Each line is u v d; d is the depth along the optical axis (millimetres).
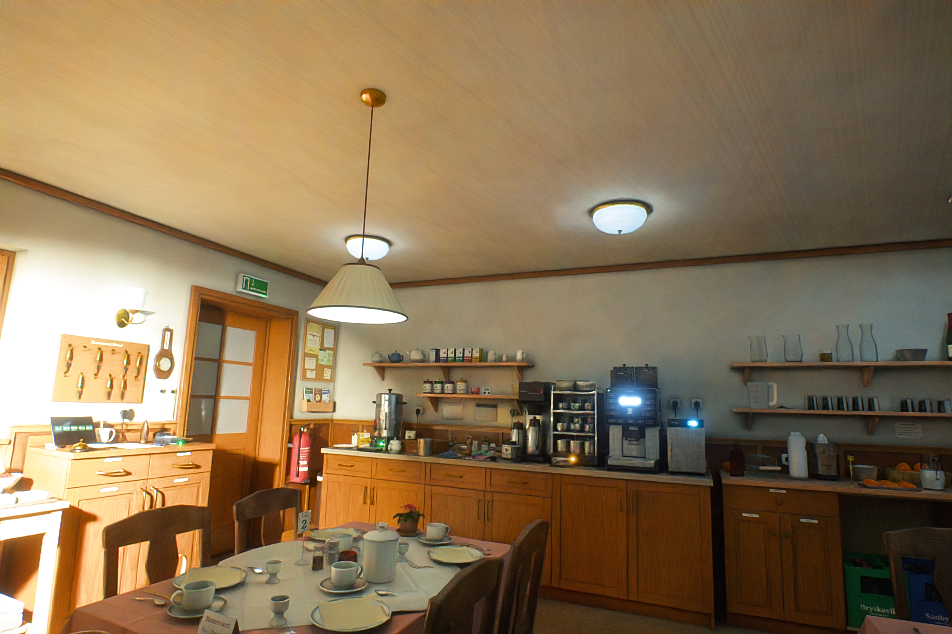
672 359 3908
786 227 3192
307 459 4514
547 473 3528
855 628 2784
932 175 2420
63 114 2127
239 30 1614
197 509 1832
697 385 3806
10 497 2243
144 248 3410
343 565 1552
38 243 2836
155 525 1684
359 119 2120
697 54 1660
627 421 3410
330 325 5153
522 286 4520
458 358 4521
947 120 1961
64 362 2922
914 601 2701
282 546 1893
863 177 2474
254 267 4285
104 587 1518
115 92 1963
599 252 3849
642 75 1778
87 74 1852
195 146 2386
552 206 2989
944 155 2228
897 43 1563
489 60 1728
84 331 3045
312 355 4891
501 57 1711
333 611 1321
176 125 2201
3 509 2190
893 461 3242
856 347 3429
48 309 2871
